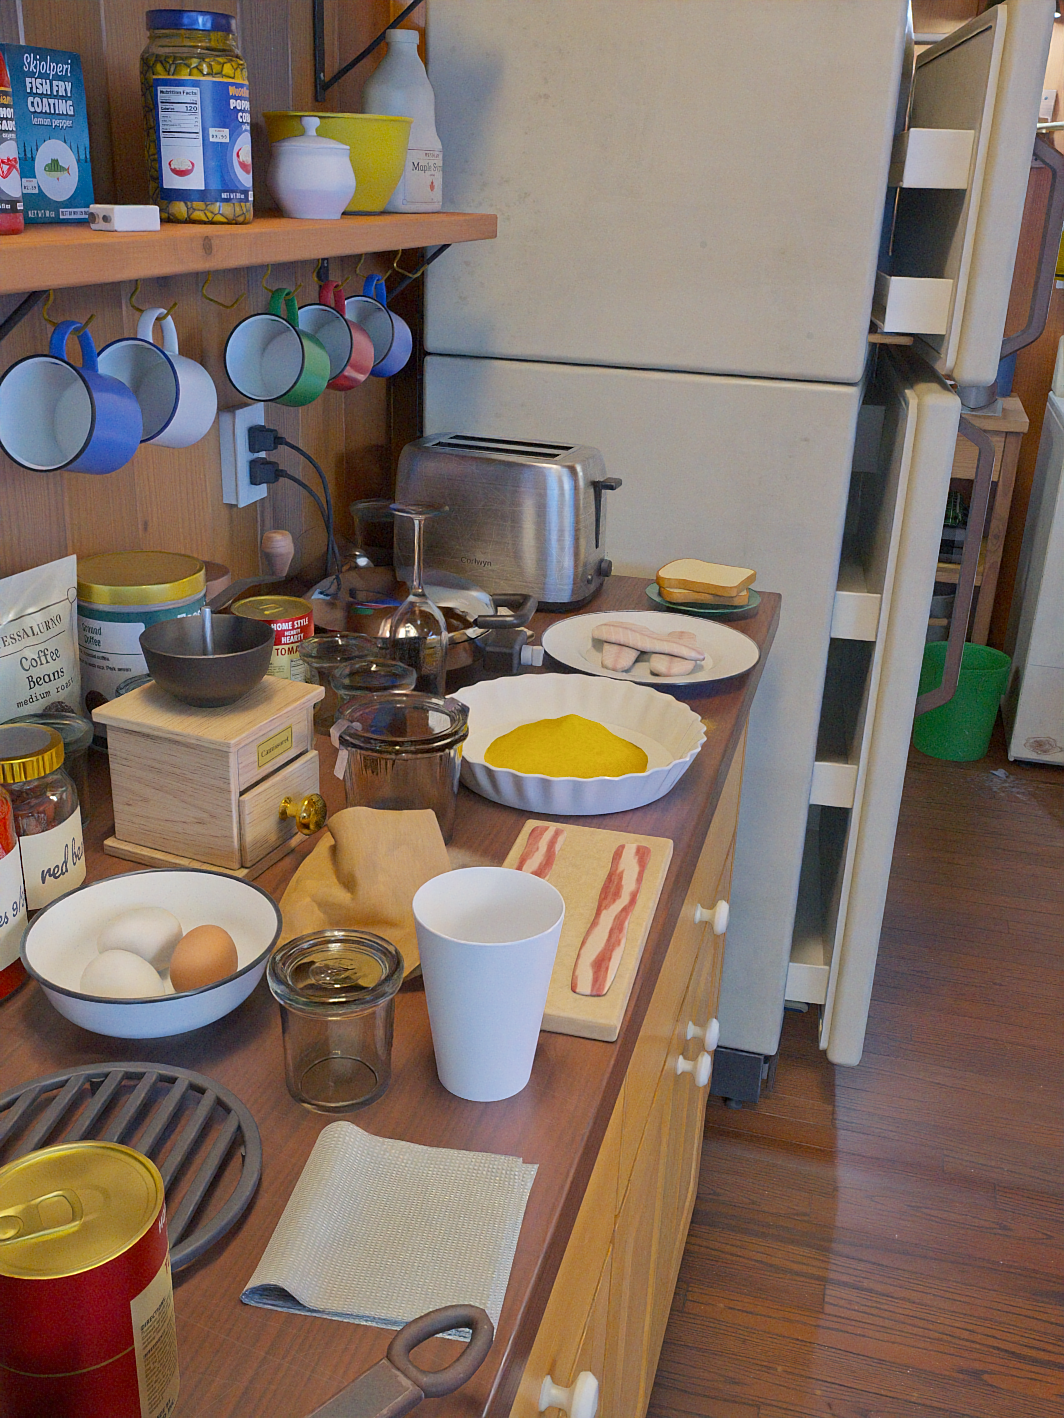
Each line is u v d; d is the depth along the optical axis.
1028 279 3.865
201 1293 0.659
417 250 2.111
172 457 1.475
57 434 1.091
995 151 1.634
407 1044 0.853
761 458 1.835
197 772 1.011
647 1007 0.972
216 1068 0.823
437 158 1.627
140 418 1.069
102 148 1.275
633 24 1.689
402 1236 0.692
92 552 1.348
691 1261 1.907
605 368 1.857
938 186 1.710
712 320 1.789
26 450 1.041
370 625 1.379
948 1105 2.252
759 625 1.685
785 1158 2.115
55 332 1.009
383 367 1.597
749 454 1.837
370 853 0.969
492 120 1.776
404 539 1.734
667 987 1.148
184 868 0.936
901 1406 1.692
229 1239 0.693
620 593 1.794
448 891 0.820
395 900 0.968
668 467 1.874
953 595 3.919
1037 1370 1.751
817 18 1.632
